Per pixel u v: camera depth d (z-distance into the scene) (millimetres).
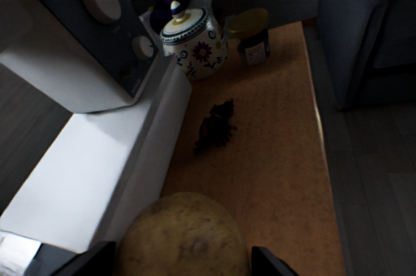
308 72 292
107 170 205
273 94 292
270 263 82
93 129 264
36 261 174
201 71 341
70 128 291
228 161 256
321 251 169
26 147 520
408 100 846
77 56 191
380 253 672
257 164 238
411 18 661
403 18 675
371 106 979
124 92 234
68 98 258
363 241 705
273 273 77
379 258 666
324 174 203
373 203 756
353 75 783
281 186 213
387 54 688
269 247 185
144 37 246
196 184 254
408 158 797
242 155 253
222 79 360
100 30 202
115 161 208
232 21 313
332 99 1084
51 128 578
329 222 178
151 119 243
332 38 972
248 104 300
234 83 340
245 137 267
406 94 821
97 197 188
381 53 695
